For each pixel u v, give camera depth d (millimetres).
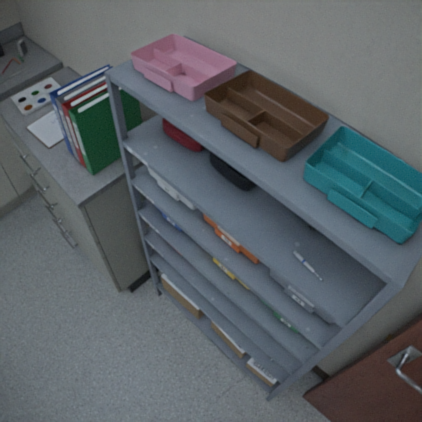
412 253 597
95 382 1715
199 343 1877
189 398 1701
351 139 723
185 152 1053
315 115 760
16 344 1792
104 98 1162
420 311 963
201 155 1048
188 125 765
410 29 560
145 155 1040
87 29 1426
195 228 1114
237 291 1189
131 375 1753
